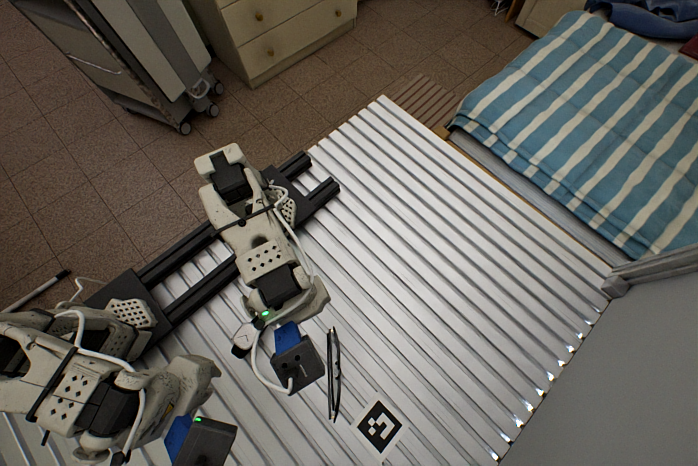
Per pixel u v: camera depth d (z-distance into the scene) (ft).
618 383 1.257
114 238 4.701
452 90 5.982
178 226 4.794
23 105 5.674
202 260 1.833
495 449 1.491
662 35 3.947
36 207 4.882
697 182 3.037
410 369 1.658
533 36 6.621
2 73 5.971
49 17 3.710
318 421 1.525
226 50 5.469
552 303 1.767
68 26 3.713
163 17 3.925
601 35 3.823
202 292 1.662
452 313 1.737
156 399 0.843
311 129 5.563
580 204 3.006
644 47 3.663
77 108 5.666
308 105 5.779
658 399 1.058
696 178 3.052
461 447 1.525
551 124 3.221
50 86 5.862
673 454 0.887
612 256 2.916
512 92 3.411
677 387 1.036
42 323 0.973
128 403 0.750
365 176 2.076
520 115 3.300
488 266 1.846
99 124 5.533
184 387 0.974
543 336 1.697
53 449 1.474
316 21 5.739
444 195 2.029
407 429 1.518
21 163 5.192
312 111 5.725
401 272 1.824
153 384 0.841
